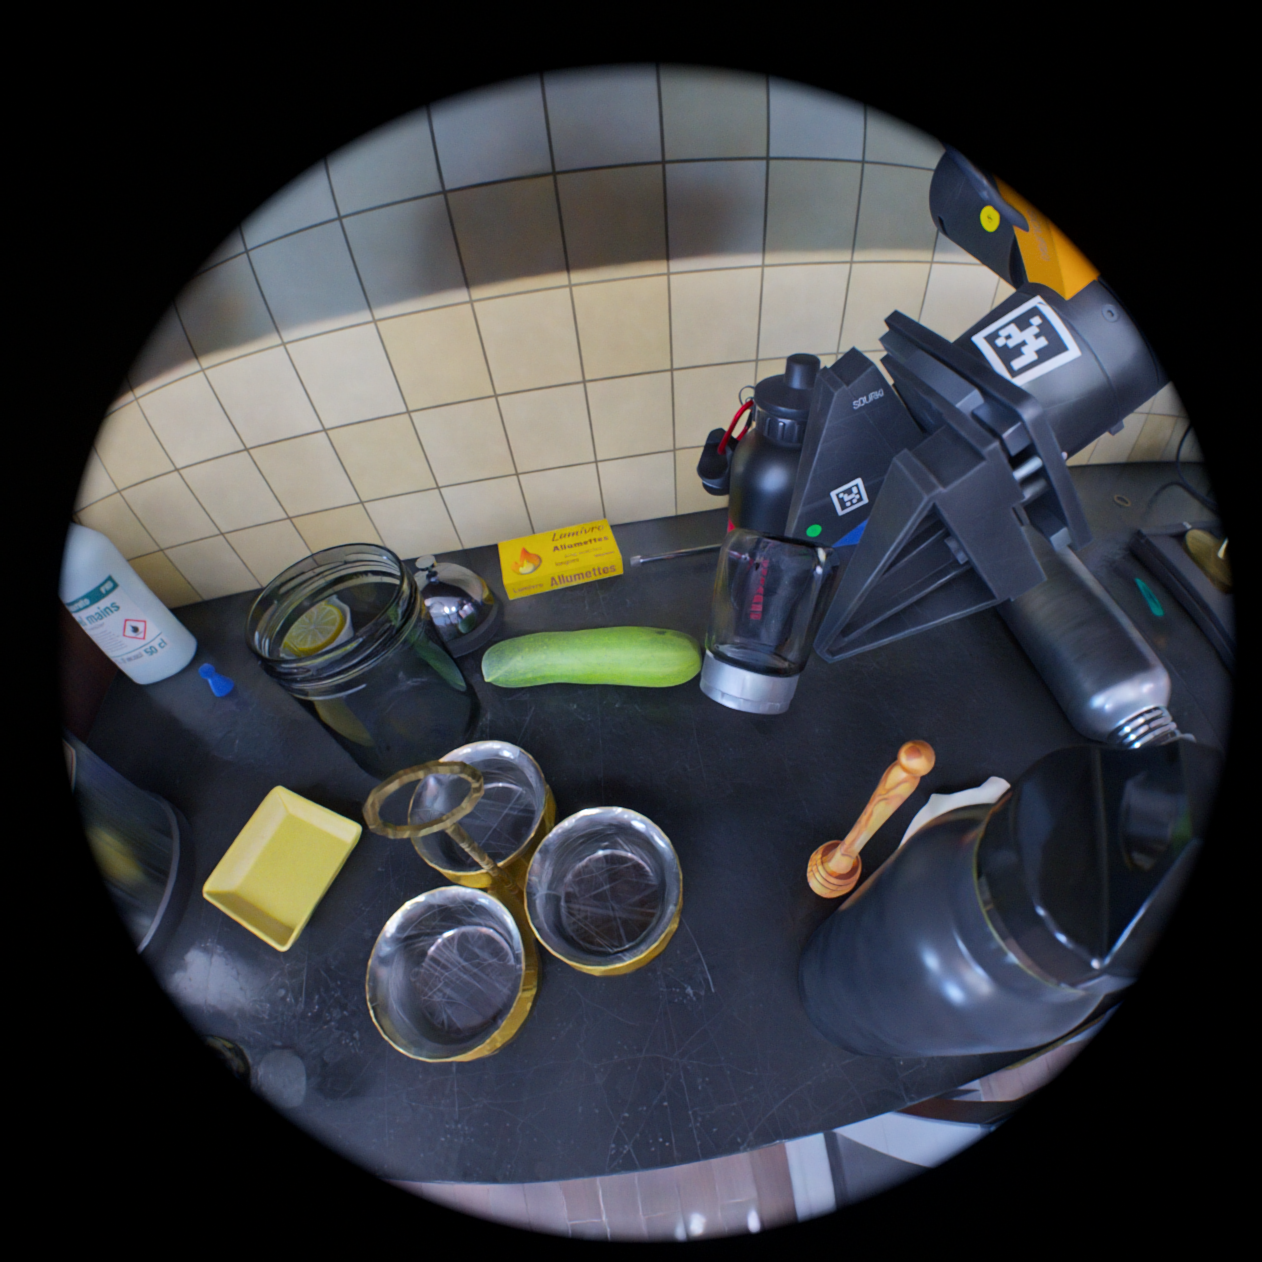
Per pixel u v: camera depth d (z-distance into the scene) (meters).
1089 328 0.135
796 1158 0.660
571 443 0.457
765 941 0.278
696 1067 0.241
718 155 0.306
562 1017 0.260
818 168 0.318
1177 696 0.352
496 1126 0.226
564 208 0.320
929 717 0.362
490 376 0.401
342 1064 0.244
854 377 0.200
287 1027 0.255
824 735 0.359
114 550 0.365
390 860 0.321
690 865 0.309
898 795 0.192
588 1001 0.264
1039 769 0.108
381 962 0.245
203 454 0.394
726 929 0.284
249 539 0.466
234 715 0.405
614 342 0.397
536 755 0.365
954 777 0.331
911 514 0.153
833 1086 0.229
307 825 0.333
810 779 0.339
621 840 0.301
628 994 0.266
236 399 0.369
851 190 0.331
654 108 0.278
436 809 0.314
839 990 0.190
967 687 0.376
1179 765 0.078
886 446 0.220
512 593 0.466
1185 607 0.402
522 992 0.262
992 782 0.315
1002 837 0.104
